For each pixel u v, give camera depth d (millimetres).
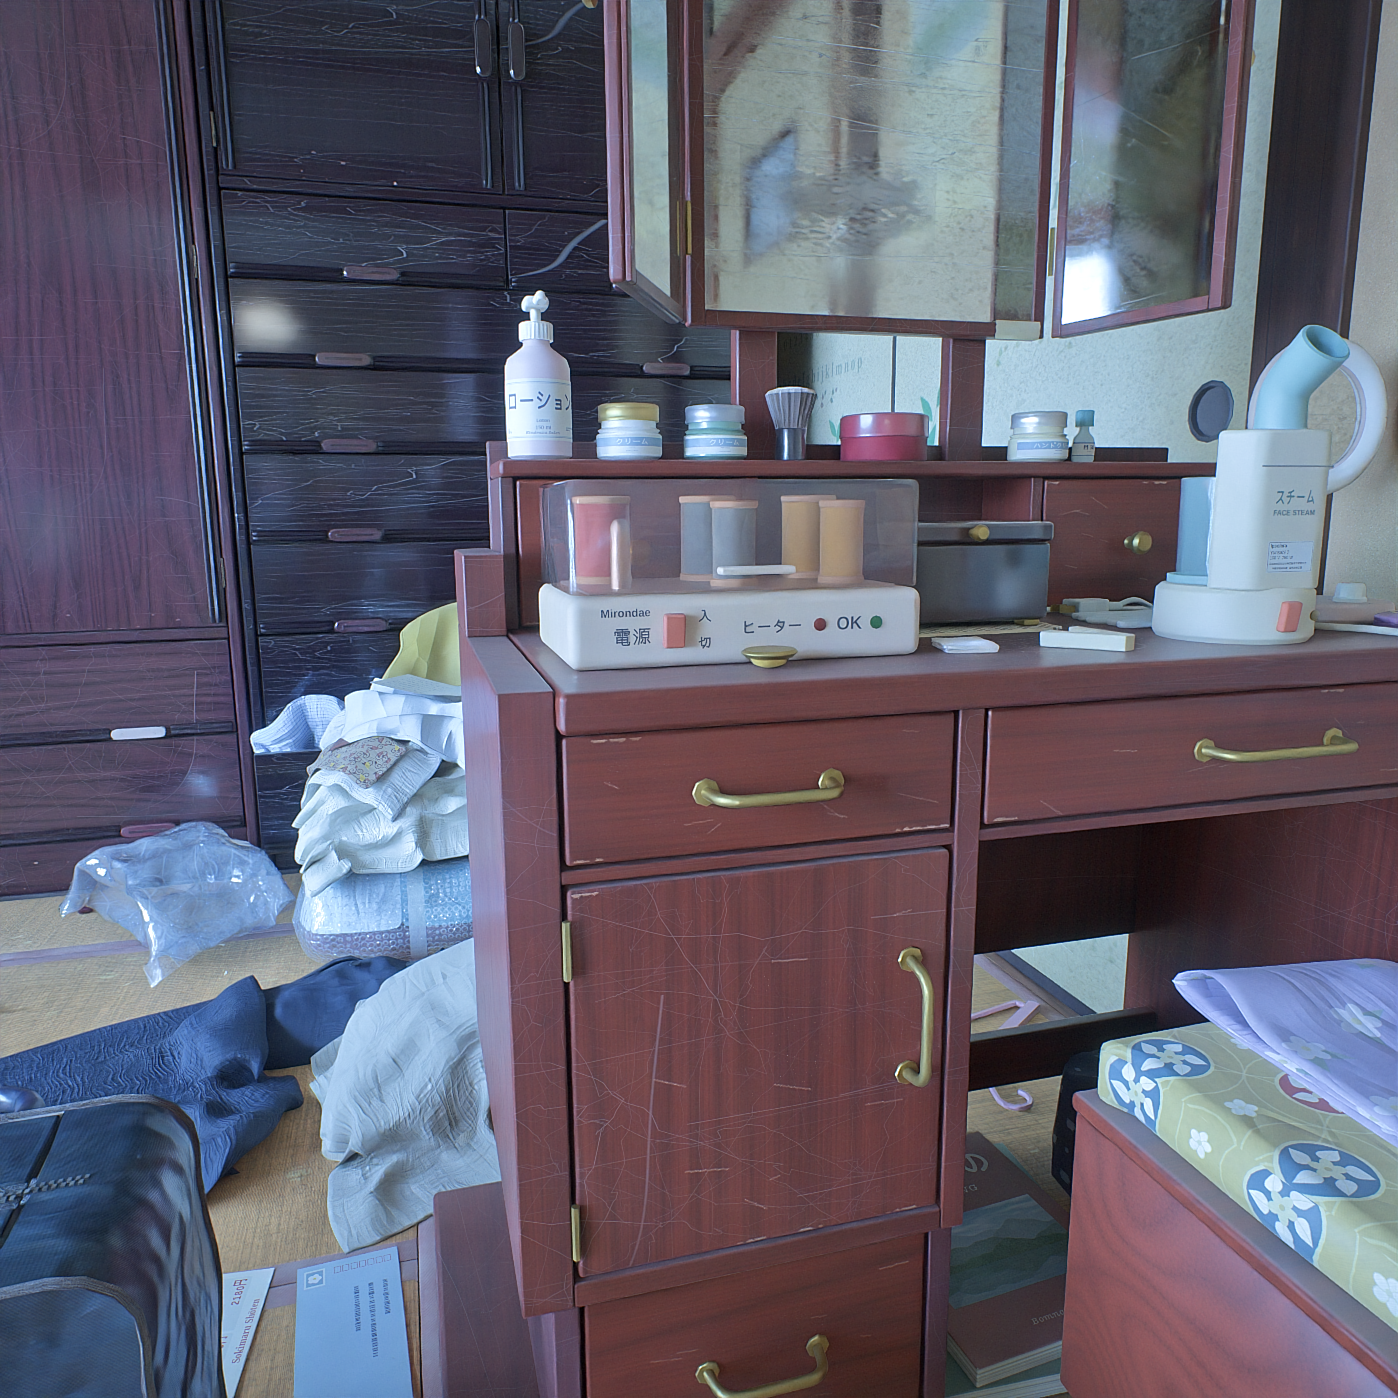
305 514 1927
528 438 848
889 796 644
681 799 607
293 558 1934
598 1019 616
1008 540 816
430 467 1972
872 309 958
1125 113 914
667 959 622
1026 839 1141
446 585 2018
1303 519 726
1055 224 1388
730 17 880
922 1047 651
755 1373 708
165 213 1784
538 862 590
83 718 1884
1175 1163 579
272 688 1963
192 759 1946
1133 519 1007
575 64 1921
